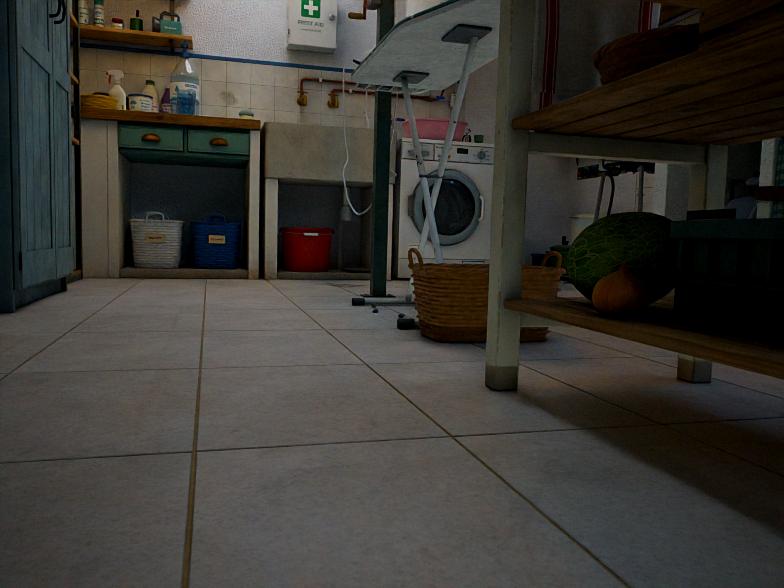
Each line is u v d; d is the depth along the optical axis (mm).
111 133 3491
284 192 4349
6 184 1979
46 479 688
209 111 4166
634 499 678
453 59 2199
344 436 864
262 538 569
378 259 2857
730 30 828
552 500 670
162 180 4140
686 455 825
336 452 799
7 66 1951
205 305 2363
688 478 744
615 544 576
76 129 3373
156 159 3833
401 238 3999
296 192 4370
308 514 620
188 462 751
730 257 765
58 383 1114
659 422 975
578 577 517
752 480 743
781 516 645
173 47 3986
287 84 4279
